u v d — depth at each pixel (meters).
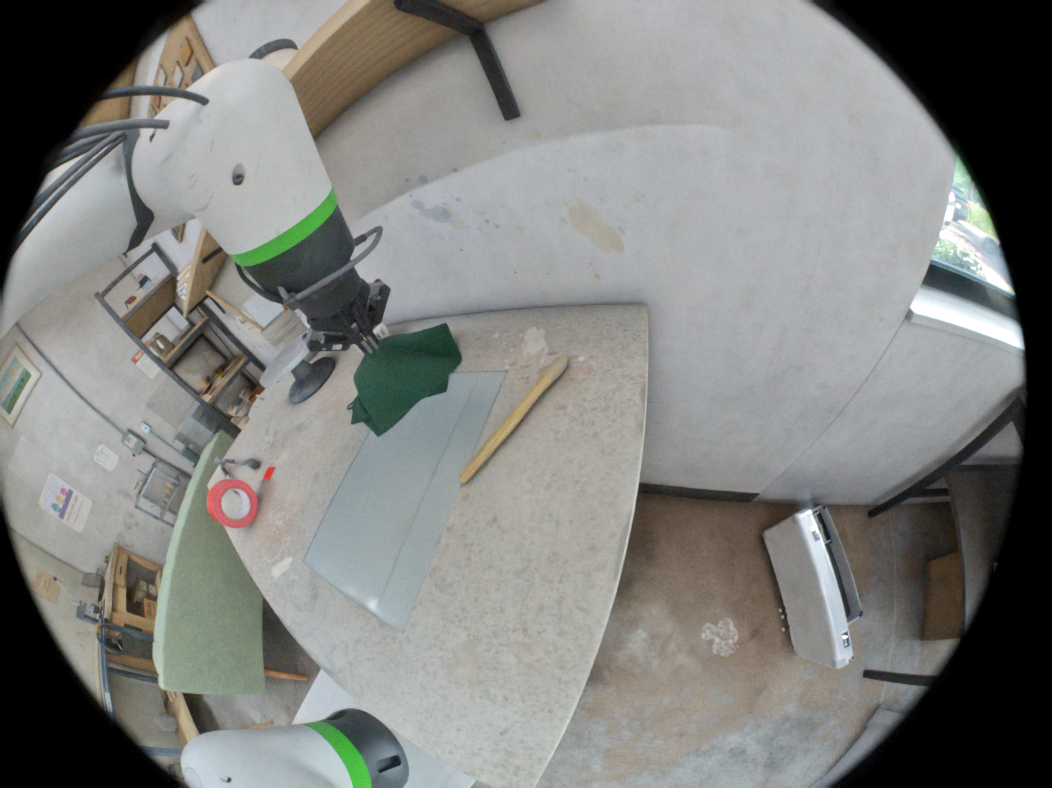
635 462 0.239
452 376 0.408
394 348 0.391
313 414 0.487
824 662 0.210
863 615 0.296
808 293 0.248
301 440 0.444
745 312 0.325
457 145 0.270
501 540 0.232
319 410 0.488
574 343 0.372
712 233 0.263
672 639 0.603
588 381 0.321
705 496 0.851
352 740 0.140
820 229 0.177
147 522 1.374
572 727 0.486
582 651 0.150
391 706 0.140
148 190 0.055
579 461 0.260
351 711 0.196
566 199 0.302
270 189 0.105
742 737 0.252
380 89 0.202
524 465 0.276
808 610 0.340
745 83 0.098
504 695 0.138
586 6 0.084
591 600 0.175
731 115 0.137
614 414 0.280
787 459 0.535
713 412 0.521
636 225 0.299
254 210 0.107
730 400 0.474
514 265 0.417
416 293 0.533
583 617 0.168
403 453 0.338
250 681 0.471
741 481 0.699
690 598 0.672
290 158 0.101
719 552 0.730
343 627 0.202
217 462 0.500
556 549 0.212
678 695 0.461
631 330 0.354
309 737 0.112
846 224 0.148
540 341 0.397
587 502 0.231
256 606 0.765
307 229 0.148
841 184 0.119
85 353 0.790
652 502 0.946
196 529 0.676
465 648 0.172
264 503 0.366
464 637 0.179
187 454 1.623
